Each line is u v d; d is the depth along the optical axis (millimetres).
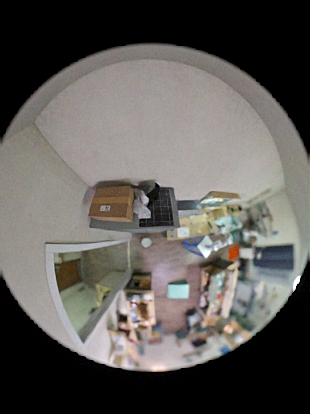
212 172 478
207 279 1360
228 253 1746
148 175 554
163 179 603
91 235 591
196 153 349
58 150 172
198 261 1781
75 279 1060
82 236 470
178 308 1060
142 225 560
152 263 1821
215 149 287
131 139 282
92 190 644
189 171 504
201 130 209
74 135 159
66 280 736
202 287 1244
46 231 163
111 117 156
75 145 211
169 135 267
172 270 1722
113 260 1806
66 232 315
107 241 865
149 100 110
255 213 1357
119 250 1943
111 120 169
